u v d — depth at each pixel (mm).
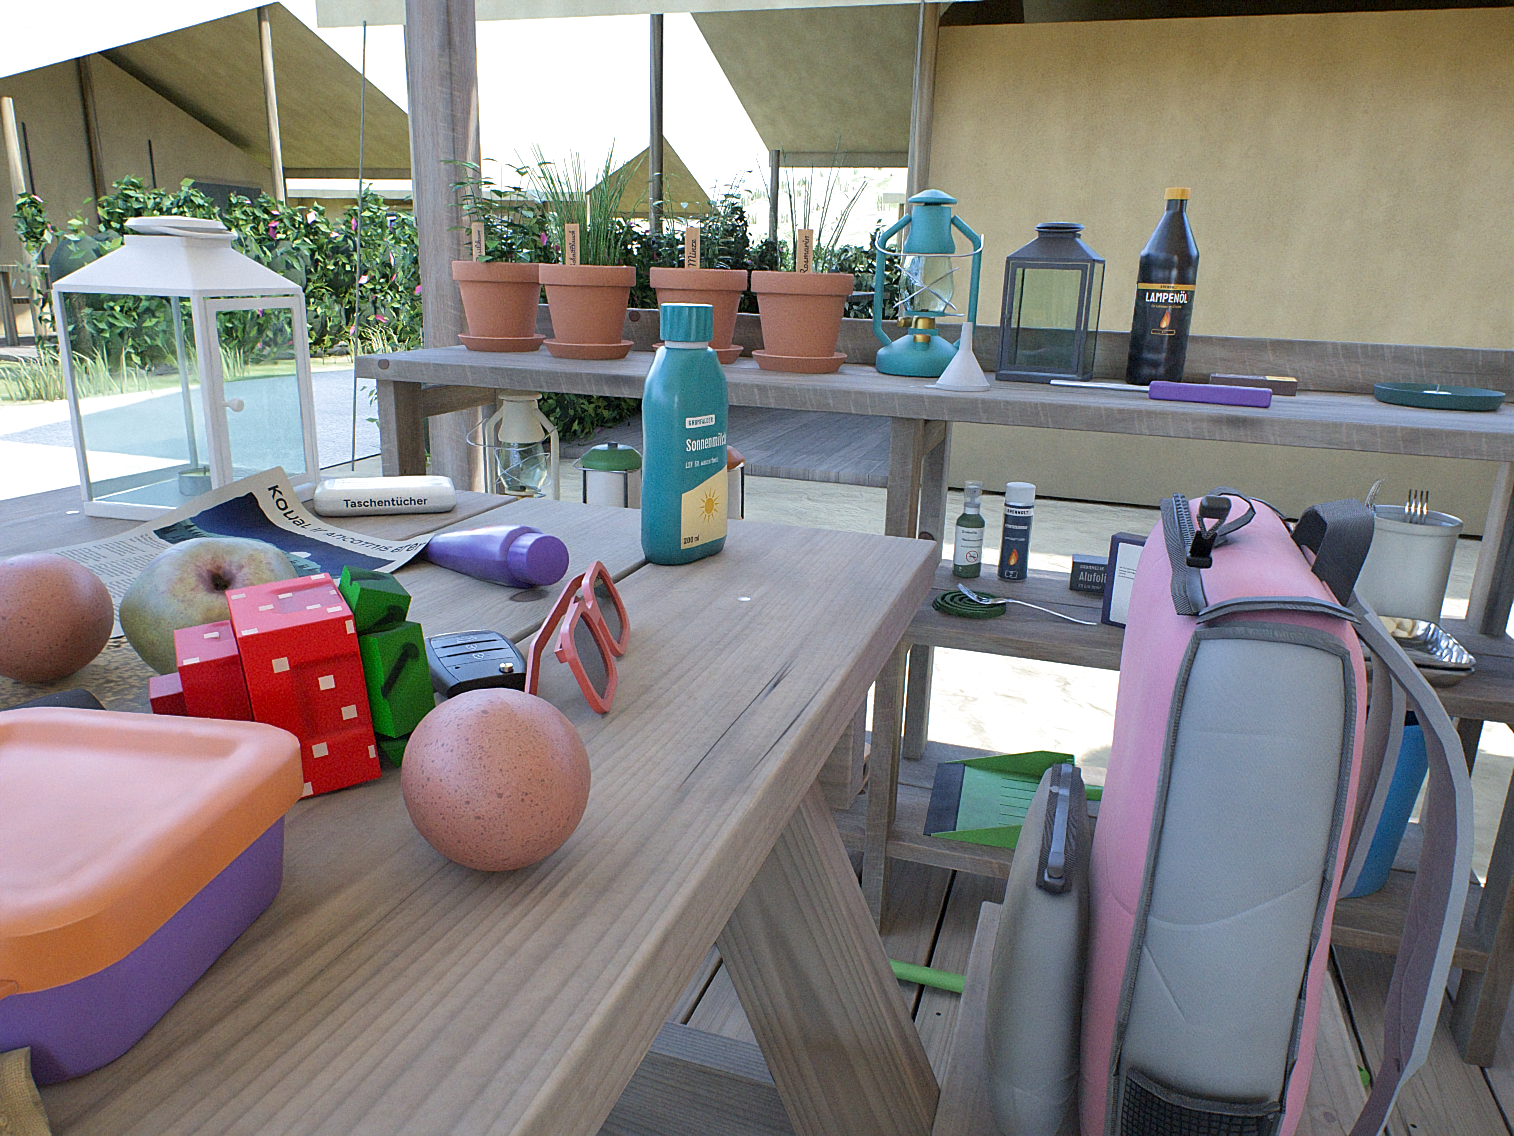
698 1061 735
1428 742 498
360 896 338
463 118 1928
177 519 757
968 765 1751
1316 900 467
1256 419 1209
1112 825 541
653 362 695
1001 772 1731
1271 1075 489
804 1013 649
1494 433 1140
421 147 1933
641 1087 753
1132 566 1412
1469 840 471
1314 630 451
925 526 1670
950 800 1630
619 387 1446
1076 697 2483
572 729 351
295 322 833
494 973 303
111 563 680
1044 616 1479
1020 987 554
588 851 367
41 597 464
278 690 380
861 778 669
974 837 1519
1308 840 457
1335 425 1186
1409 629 1391
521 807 323
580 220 1578
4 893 246
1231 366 1537
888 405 1337
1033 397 1318
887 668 1450
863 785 1669
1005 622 1448
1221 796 461
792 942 638
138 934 255
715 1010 1397
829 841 632
